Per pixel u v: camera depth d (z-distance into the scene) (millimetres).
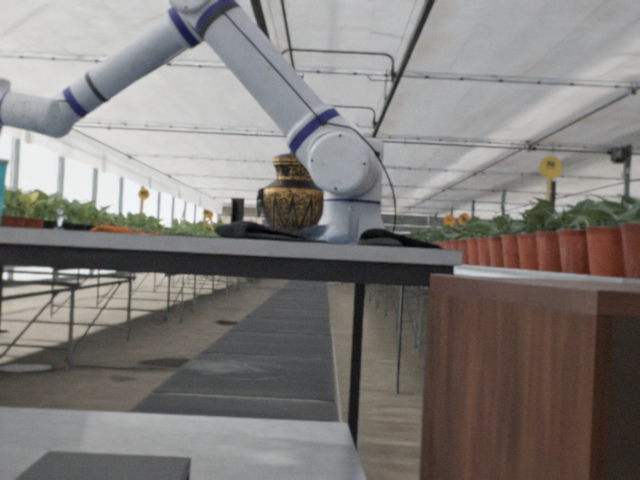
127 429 3165
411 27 8670
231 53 2605
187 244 1604
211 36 2624
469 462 1294
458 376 1348
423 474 1464
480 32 8734
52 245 1599
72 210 6577
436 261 1616
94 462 2089
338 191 2516
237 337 9156
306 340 9207
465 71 10612
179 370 6517
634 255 2415
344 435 3252
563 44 9059
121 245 1601
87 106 2863
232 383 6019
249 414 4921
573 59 9681
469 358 1313
